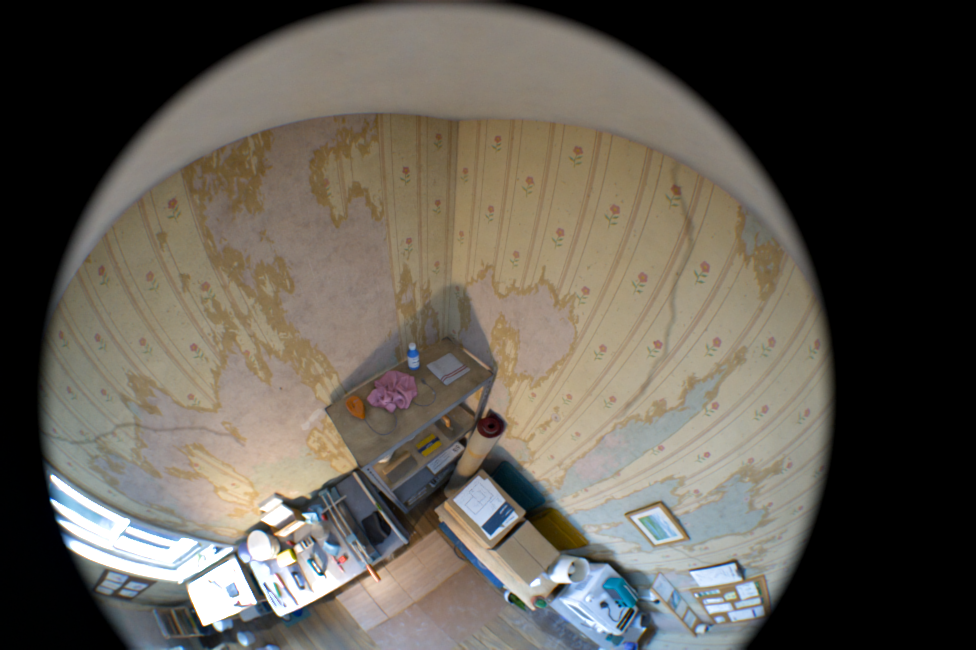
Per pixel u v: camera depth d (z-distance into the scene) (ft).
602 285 1.606
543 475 4.021
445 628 4.527
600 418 2.381
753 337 0.495
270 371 2.217
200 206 0.672
